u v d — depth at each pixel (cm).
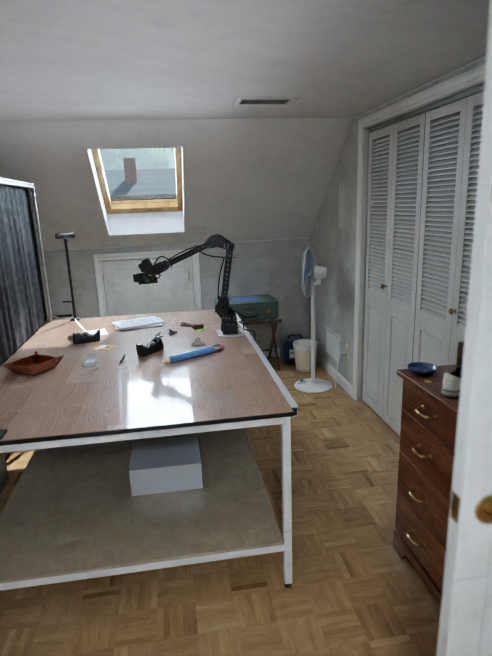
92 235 427.1
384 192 315.1
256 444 317.2
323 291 445.2
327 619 181.4
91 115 301.1
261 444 317.0
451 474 165.9
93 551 189.6
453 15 156.0
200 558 186.9
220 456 258.8
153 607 189.8
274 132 347.8
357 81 239.6
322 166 386.0
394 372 319.4
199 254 461.0
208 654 168.8
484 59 202.6
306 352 440.6
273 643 172.2
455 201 237.4
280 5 144.1
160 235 440.0
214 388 201.9
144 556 186.0
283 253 474.0
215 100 272.0
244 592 195.8
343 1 142.6
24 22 149.1
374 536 226.4
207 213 420.5
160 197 425.4
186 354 240.5
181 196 417.2
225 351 252.6
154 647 172.2
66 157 343.4
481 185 77.9
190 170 371.2
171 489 227.6
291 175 390.8
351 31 168.3
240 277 473.0
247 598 192.7
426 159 260.7
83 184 369.6
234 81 231.6
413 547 198.3
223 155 361.6
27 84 221.9
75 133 325.7
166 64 199.8
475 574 95.3
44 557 187.1
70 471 248.9
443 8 150.0
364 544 220.8
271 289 481.0
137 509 215.5
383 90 261.1
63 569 180.4
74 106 273.1
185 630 178.9
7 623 184.2
